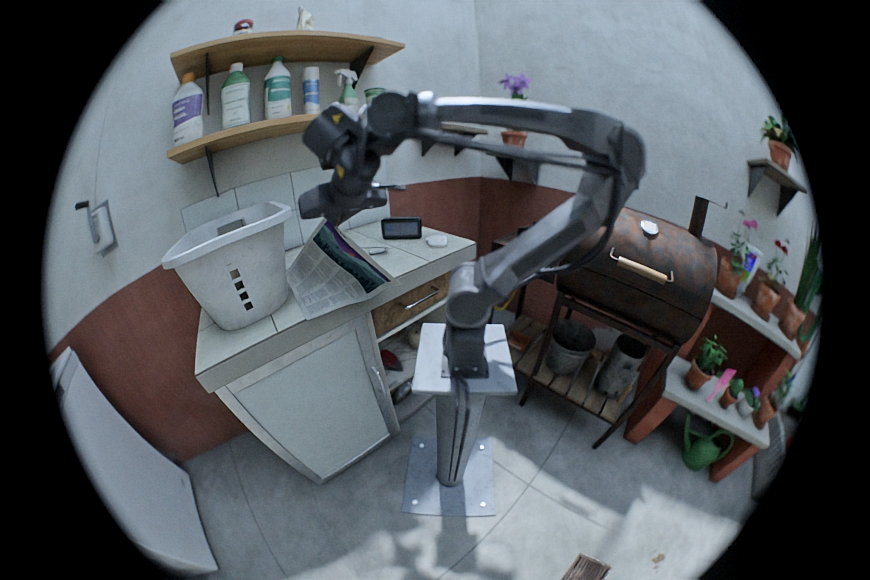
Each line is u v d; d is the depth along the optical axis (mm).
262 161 648
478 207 1638
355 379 671
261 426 466
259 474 709
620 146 177
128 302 371
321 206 313
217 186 560
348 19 542
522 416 1045
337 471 753
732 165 357
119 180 231
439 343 437
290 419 536
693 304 396
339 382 629
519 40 848
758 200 281
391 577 419
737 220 432
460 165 1362
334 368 600
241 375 390
